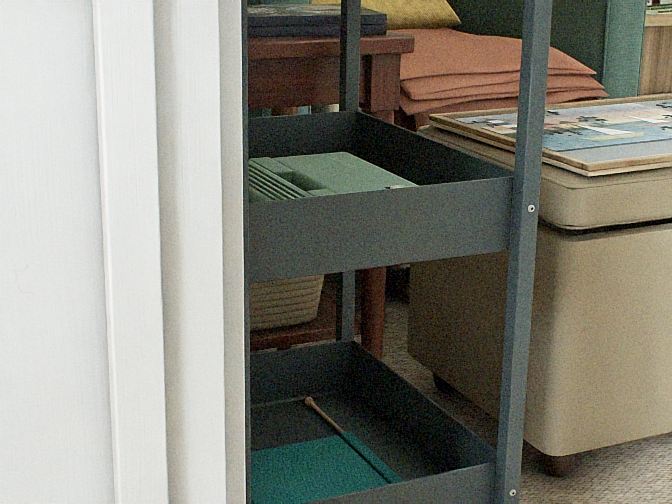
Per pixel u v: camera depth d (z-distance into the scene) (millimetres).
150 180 638
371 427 1352
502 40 1964
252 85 1365
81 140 629
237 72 672
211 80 650
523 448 1573
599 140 1497
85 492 686
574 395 1419
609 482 1486
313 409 1396
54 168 627
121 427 671
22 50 603
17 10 596
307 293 1507
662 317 1445
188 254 673
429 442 1281
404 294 2147
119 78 616
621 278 1400
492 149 1504
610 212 1365
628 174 1382
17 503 670
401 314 2060
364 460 1260
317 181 1097
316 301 1527
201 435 709
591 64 2035
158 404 677
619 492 1462
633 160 1374
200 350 693
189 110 650
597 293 1390
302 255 982
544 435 1437
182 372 692
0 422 653
